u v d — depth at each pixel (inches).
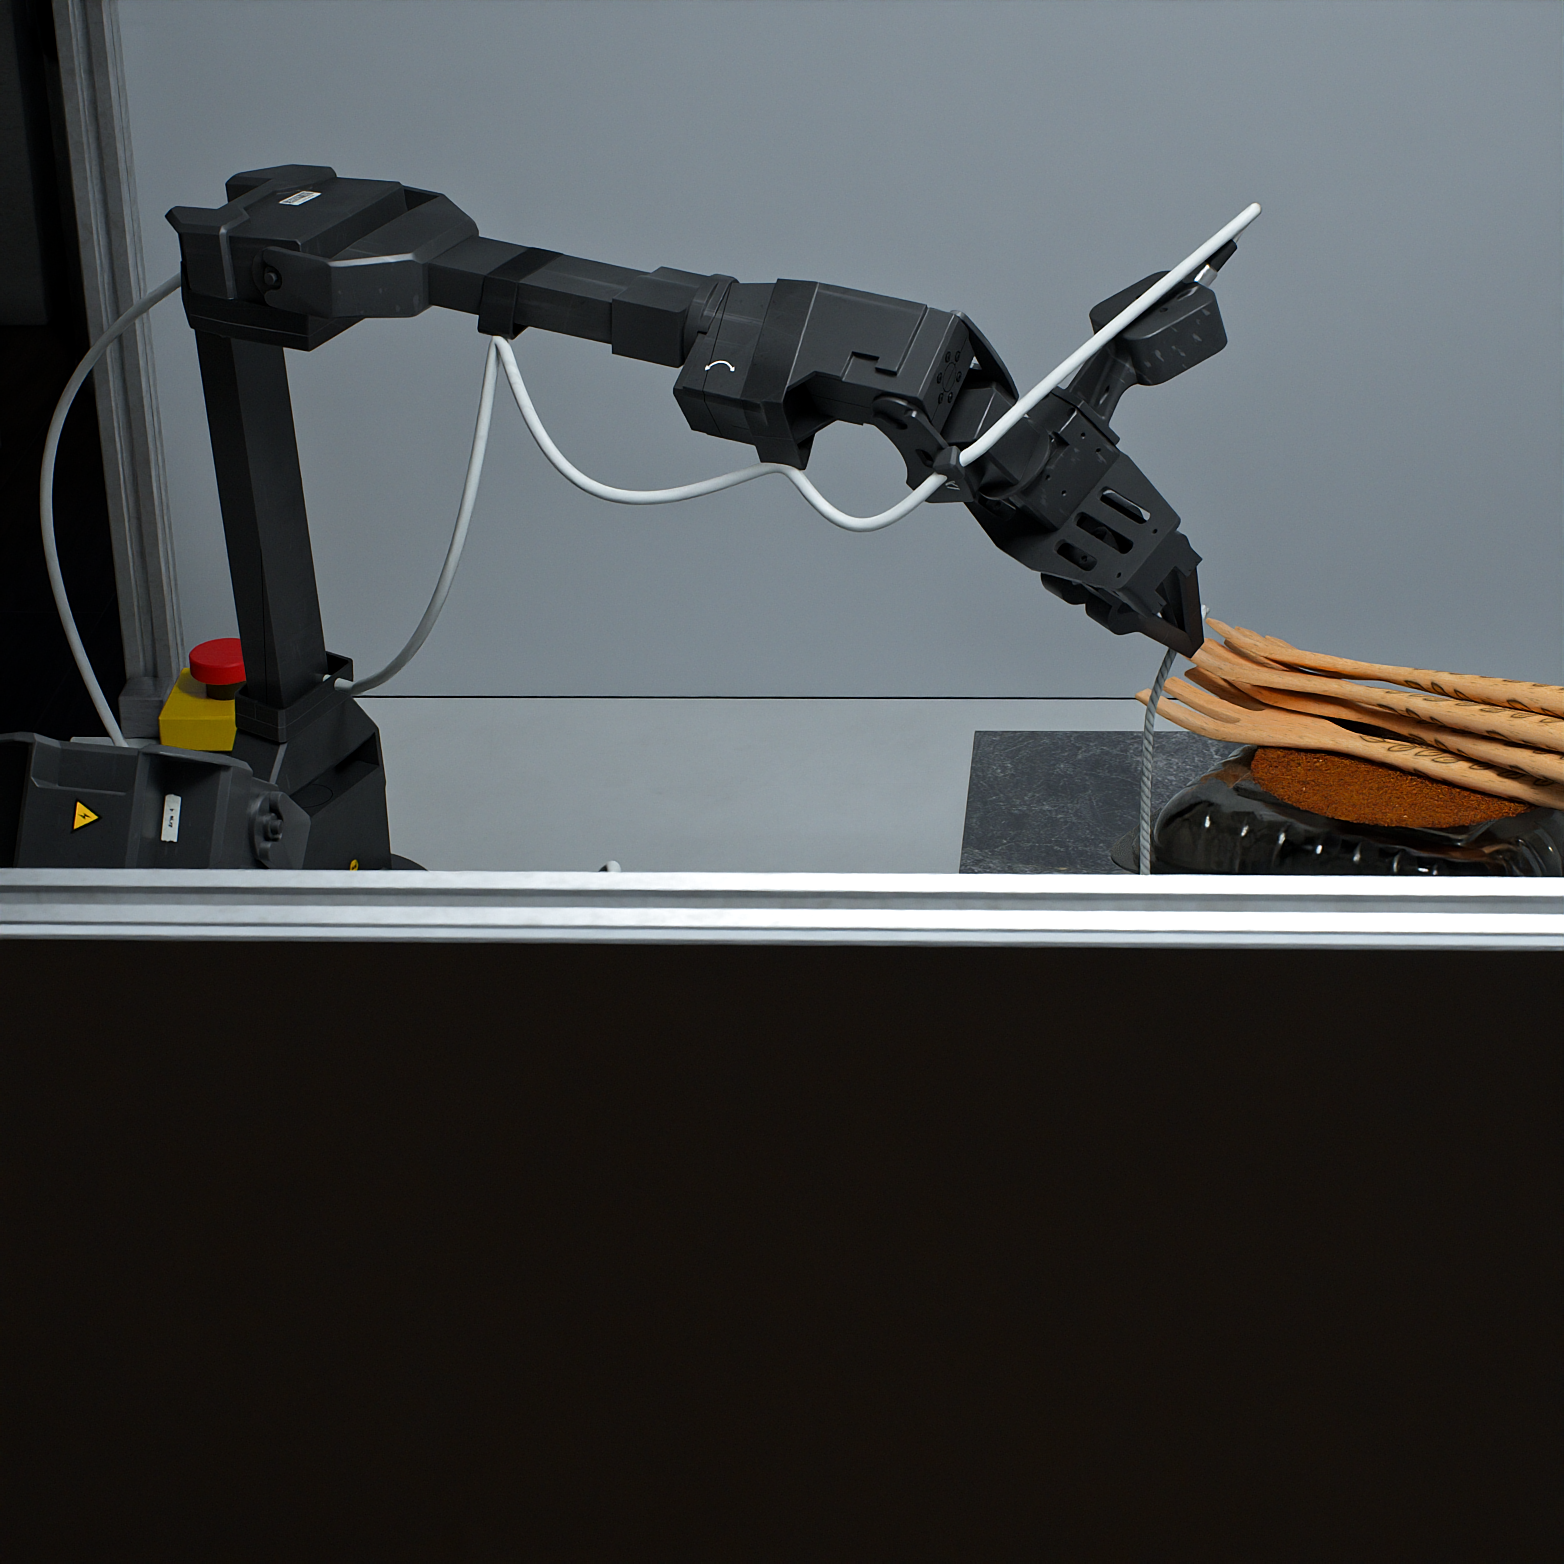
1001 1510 43.73
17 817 65.83
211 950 41.77
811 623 103.47
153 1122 42.64
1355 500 100.98
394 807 99.90
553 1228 42.77
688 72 97.98
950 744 101.75
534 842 98.07
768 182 98.92
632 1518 44.15
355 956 41.66
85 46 97.95
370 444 102.47
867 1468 43.66
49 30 198.07
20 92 209.67
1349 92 96.89
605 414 101.65
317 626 85.62
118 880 42.82
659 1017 41.66
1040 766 100.33
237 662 99.69
